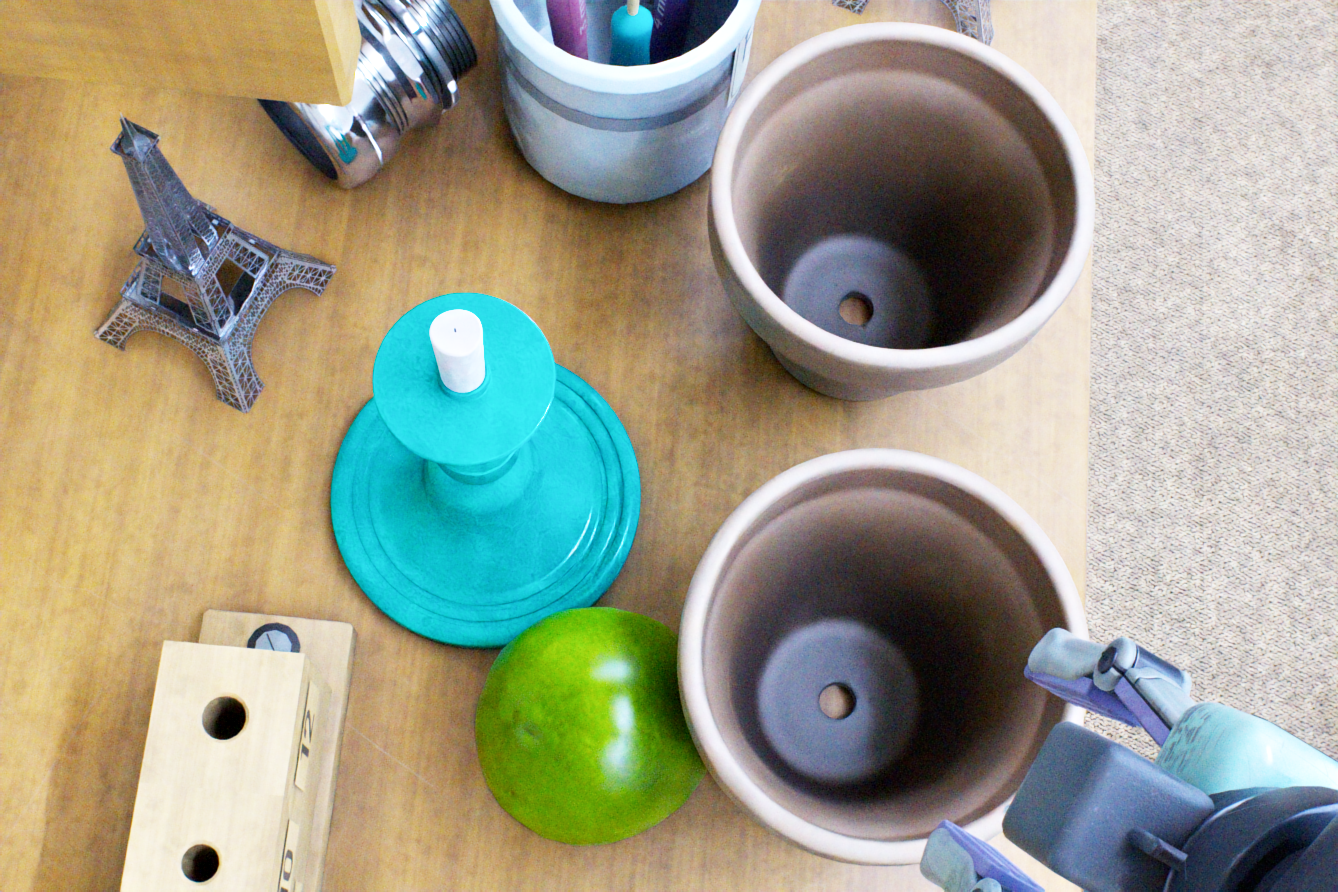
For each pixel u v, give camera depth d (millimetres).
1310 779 300
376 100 597
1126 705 362
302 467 609
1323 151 1630
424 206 640
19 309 621
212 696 515
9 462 605
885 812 526
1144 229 1599
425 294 630
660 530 608
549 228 639
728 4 615
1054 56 669
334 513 596
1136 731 1464
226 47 321
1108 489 1525
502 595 589
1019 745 514
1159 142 1626
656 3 609
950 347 525
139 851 501
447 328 462
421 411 490
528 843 575
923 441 621
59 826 570
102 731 580
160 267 577
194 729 511
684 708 501
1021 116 562
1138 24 1661
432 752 582
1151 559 1508
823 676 589
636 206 643
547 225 639
